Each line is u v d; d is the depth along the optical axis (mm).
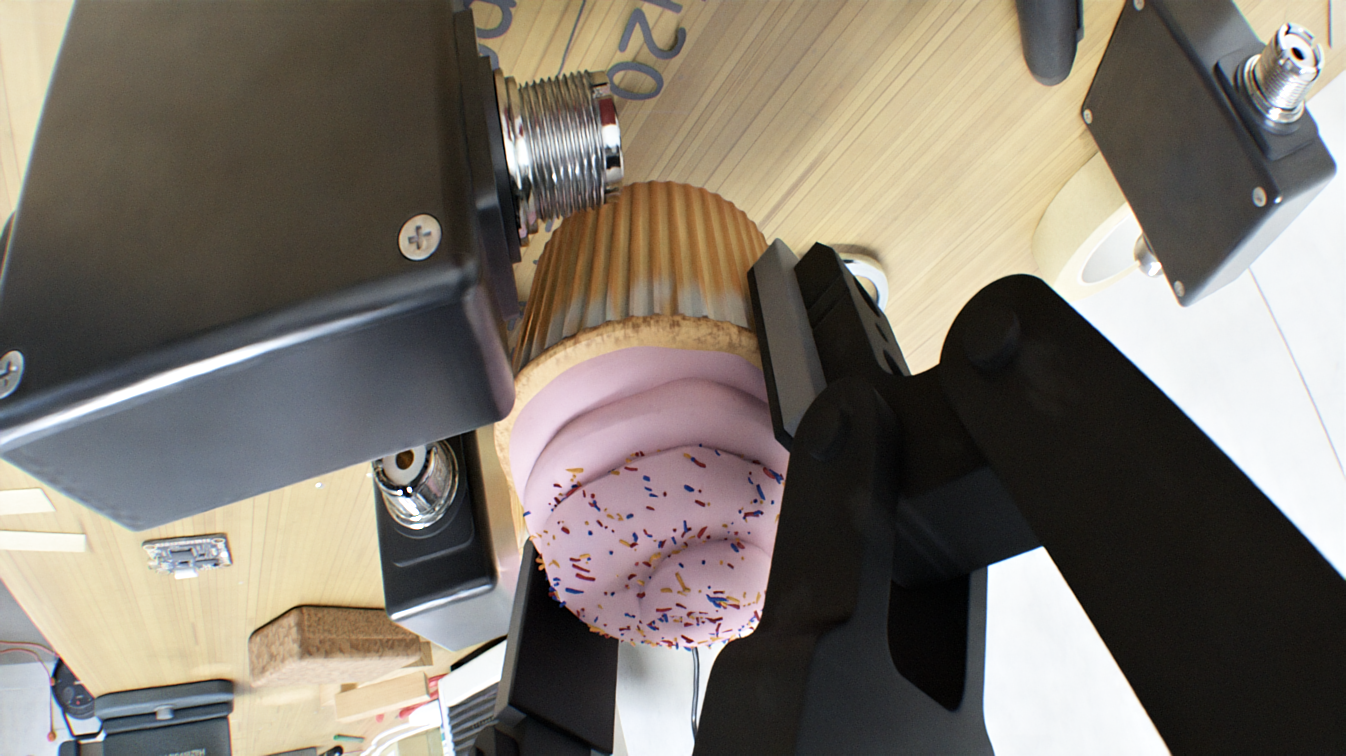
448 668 673
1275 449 301
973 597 64
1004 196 254
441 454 141
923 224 249
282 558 285
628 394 92
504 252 72
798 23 147
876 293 267
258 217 57
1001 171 236
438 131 63
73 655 286
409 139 63
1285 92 132
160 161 58
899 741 50
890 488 58
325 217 58
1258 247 164
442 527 144
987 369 50
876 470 57
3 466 150
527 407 98
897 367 80
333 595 353
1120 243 314
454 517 146
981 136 212
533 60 130
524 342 104
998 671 430
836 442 61
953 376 53
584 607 102
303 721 673
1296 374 294
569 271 103
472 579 144
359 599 375
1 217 97
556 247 110
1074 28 154
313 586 330
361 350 59
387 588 140
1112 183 244
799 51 155
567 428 93
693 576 94
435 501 141
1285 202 138
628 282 95
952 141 209
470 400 75
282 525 257
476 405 76
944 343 56
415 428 75
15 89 82
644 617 101
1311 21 216
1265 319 307
